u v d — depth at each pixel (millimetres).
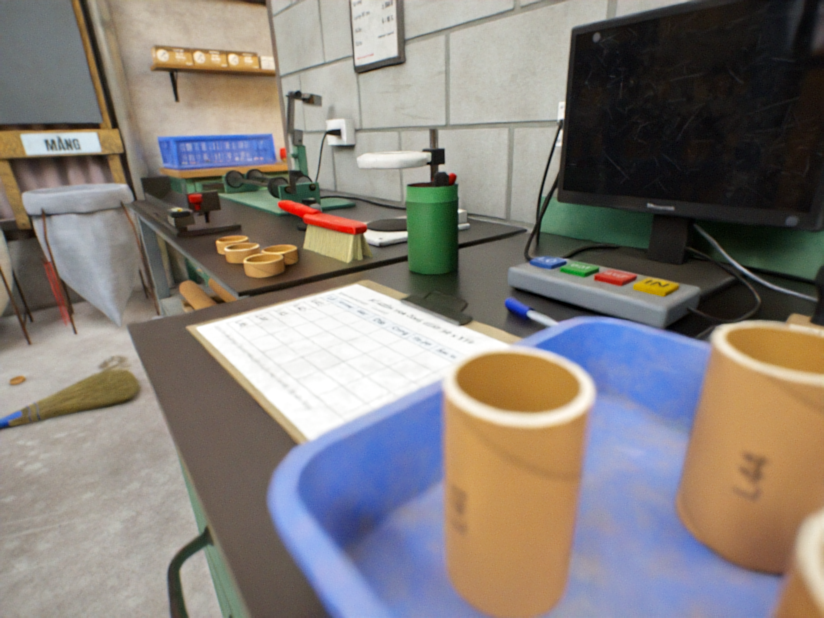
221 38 3089
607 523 236
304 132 1689
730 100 500
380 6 1145
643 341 321
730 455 199
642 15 550
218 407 353
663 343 311
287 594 207
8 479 1443
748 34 474
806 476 185
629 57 572
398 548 226
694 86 524
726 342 218
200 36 3014
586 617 191
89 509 1315
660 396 317
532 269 569
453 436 173
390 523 240
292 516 173
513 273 577
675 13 522
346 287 608
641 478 266
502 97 932
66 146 2682
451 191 627
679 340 304
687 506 228
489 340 443
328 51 1414
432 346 434
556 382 195
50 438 1636
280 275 680
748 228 627
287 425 323
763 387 182
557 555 181
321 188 1689
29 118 2554
